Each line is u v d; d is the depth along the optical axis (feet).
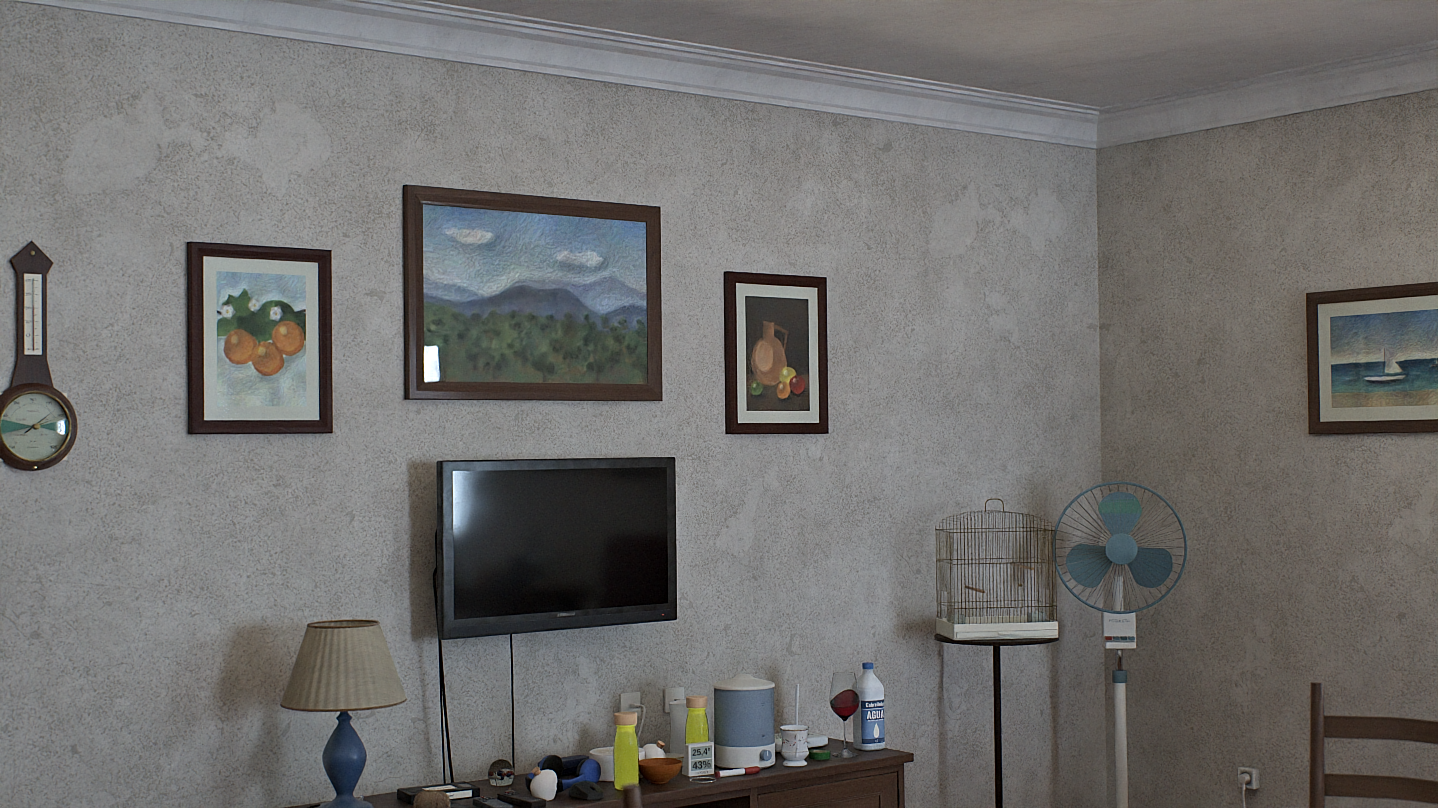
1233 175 20.056
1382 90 18.536
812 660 18.712
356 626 14.250
